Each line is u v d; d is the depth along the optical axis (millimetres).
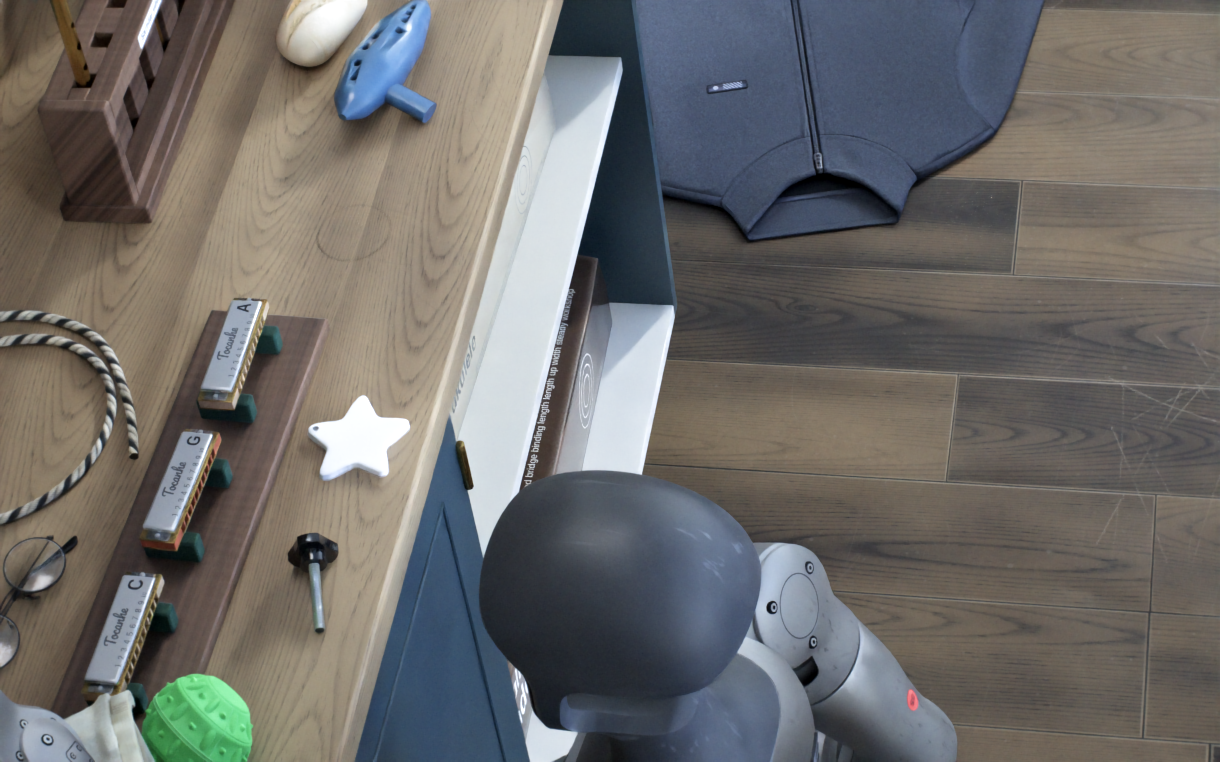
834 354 3191
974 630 2898
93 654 1842
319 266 2143
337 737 1834
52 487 2021
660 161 3424
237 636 1903
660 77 3524
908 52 3493
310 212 2186
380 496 1973
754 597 1340
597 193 3020
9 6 2360
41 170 2264
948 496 3025
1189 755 2757
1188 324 3151
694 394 3177
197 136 2267
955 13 3533
